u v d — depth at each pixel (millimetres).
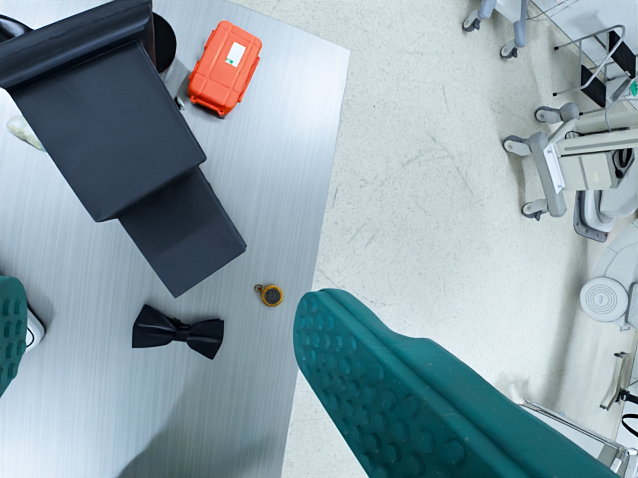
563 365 2784
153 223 302
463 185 1933
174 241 311
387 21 1616
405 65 1684
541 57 2298
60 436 362
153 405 414
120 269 389
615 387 3584
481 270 2066
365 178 1609
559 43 2425
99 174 199
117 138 202
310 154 496
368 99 1590
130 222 292
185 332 411
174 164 219
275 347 491
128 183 207
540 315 2484
